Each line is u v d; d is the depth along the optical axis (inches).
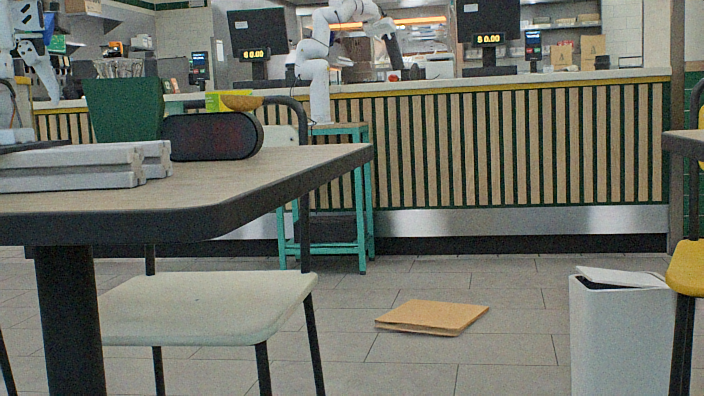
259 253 159.04
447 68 150.28
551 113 141.83
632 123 138.65
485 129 143.93
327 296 123.73
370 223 147.71
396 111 147.37
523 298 116.46
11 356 100.95
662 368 69.28
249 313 51.30
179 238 22.04
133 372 92.29
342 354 94.93
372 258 148.70
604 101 139.03
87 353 39.47
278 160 38.77
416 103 145.70
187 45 398.16
